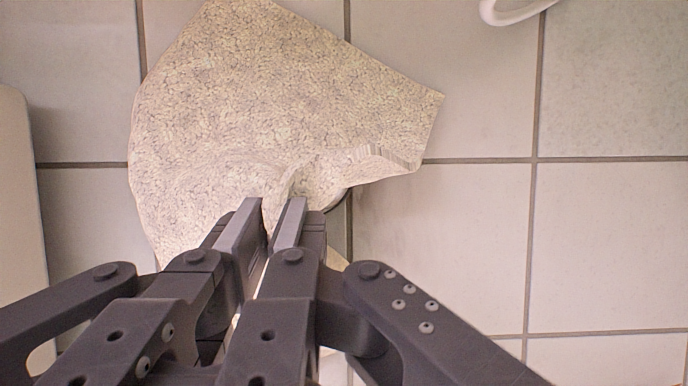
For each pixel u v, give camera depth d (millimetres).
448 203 215
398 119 194
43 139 198
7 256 166
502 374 59
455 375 59
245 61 182
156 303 68
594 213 221
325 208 183
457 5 202
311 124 169
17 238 172
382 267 87
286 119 169
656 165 220
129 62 196
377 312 73
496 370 60
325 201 146
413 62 205
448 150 212
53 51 193
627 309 231
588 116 213
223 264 98
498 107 210
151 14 194
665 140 218
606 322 231
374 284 81
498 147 213
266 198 122
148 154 163
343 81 191
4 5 189
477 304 224
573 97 212
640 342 234
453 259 220
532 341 230
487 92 209
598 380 236
